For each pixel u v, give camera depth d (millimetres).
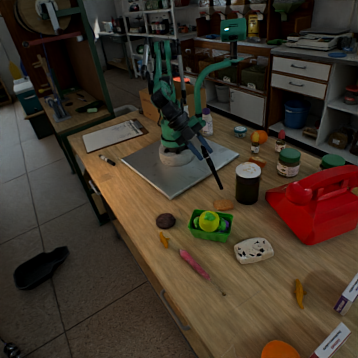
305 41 1995
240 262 607
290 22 2479
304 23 2273
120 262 1664
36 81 2077
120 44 6314
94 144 1221
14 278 1569
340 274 547
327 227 586
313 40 1961
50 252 1710
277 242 643
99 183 962
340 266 562
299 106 2571
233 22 852
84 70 1807
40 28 1237
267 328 483
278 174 859
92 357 1214
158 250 677
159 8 3592
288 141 2530
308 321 481
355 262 564
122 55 6473
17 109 4816
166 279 604
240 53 2819
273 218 708
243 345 466
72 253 1776
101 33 5609
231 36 854
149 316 1350
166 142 924
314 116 2689
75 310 1428
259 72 2451
